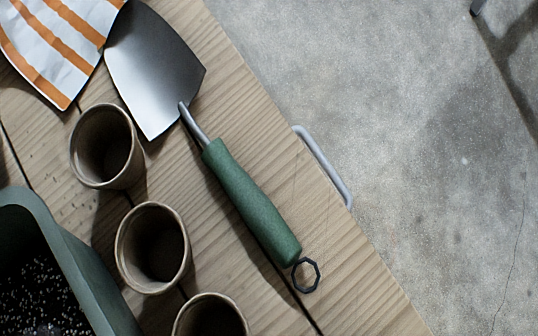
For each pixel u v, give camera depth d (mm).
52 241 329
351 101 1425
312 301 438
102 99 491
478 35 1450
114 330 318
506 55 1432
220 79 488
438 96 1415
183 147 475
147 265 444
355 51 1458
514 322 1266
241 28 1494
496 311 1276
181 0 511
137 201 466
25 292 381
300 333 433
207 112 482
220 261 450
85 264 380
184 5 509
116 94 491
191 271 449
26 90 499
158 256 450
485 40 1445
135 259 425
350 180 1376
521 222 1323
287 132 473
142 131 481
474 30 1454
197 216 460
